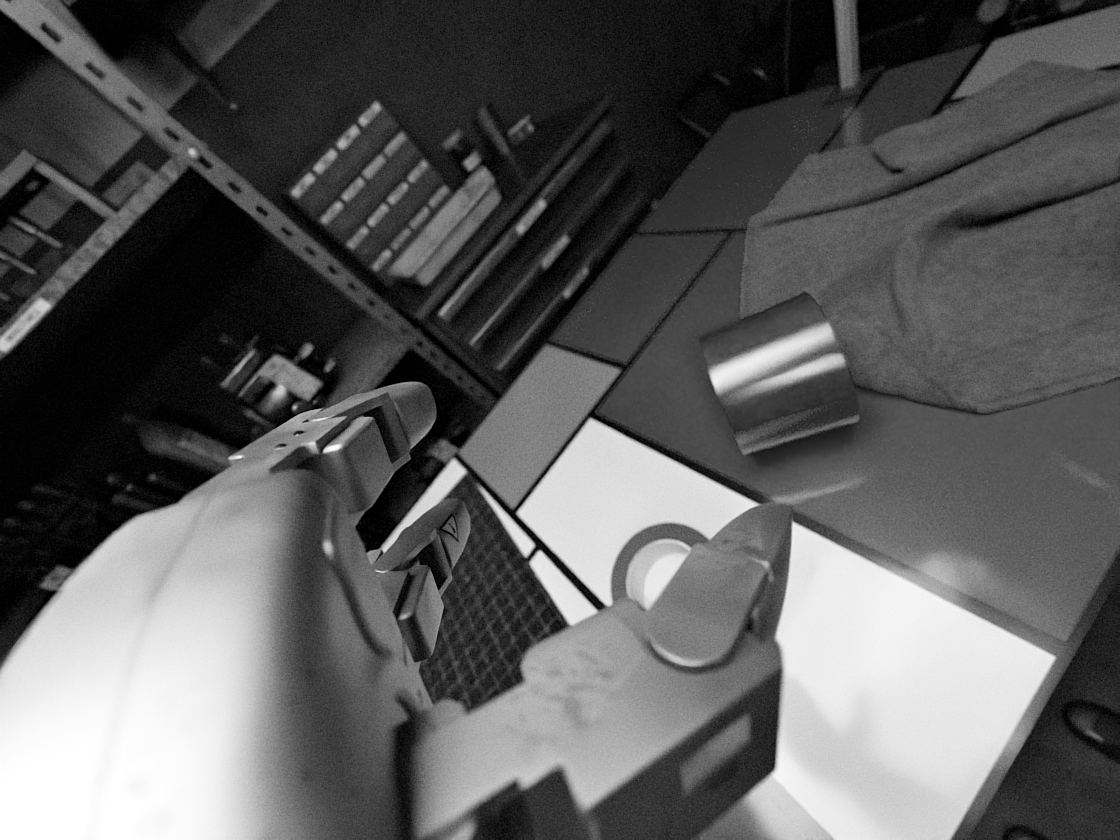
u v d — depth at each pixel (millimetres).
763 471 427
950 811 250
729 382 360
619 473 534
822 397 337
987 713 262
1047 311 356
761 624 71
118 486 778
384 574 136
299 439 101
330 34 927
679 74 1470
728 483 442
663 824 55
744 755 60
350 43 951
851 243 513
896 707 286
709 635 63
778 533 84
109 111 793
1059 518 289
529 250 925
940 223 420
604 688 58
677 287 669
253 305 1025
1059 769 671
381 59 992
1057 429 315
